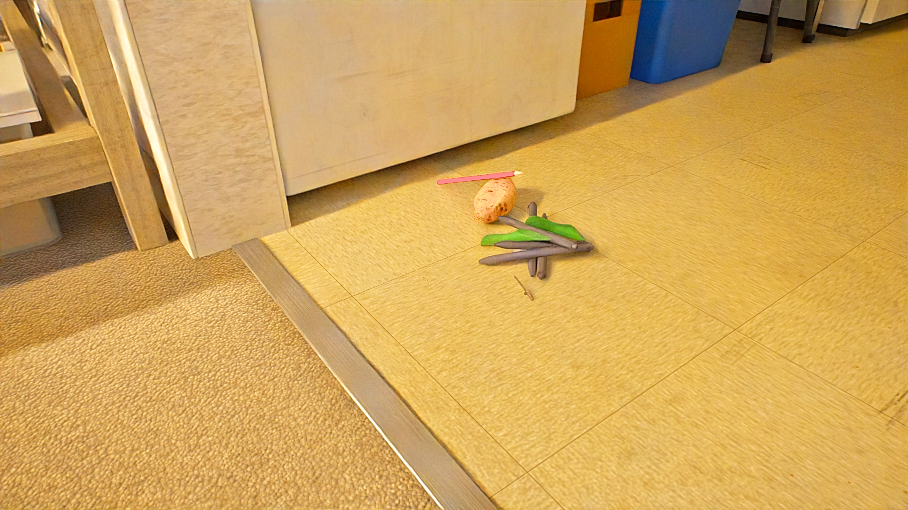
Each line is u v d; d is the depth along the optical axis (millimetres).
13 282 727
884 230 813
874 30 1821
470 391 568
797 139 1091
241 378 585
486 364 598
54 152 674
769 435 520
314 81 769
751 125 1153
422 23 826
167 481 486
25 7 1668
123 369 597
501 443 515
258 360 606
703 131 1128
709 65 1463
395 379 582
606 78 1316
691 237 802
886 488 475
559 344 623
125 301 693
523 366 596
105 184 957
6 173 655
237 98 710
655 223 835
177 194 717
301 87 762
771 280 717
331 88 788
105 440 522
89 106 674
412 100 873
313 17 732
